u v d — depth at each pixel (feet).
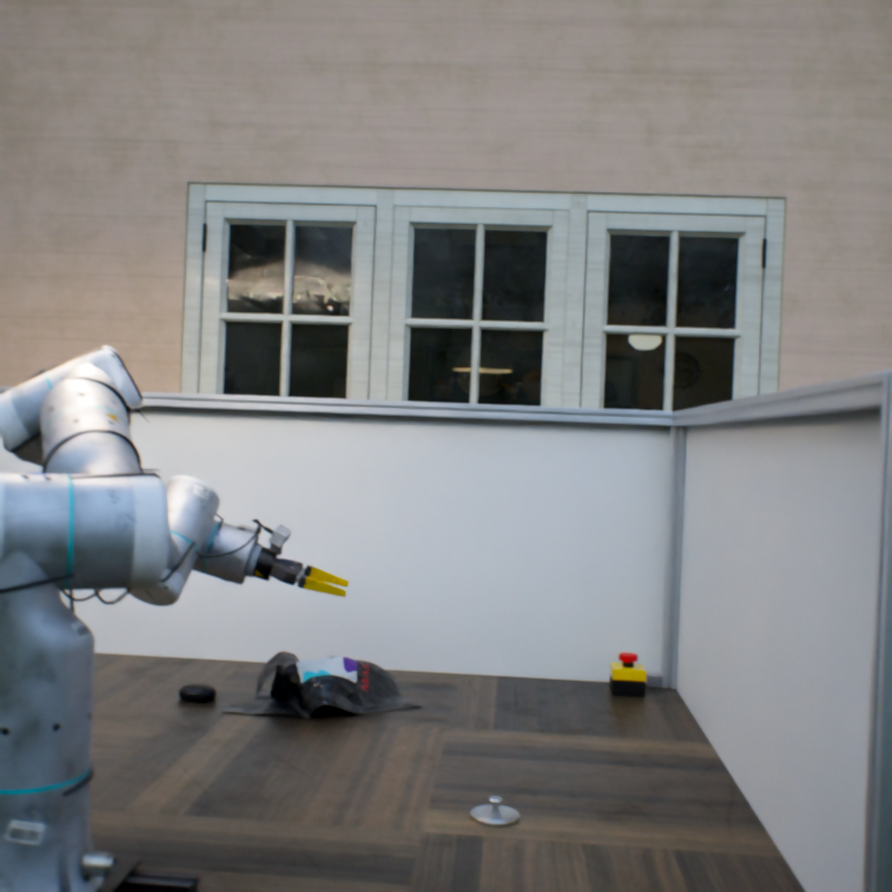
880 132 8.079
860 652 3.385
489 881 3.870
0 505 3.201
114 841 4.104
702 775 5.225
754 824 4.569
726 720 5.408
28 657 3.211
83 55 8.451
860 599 3.405
